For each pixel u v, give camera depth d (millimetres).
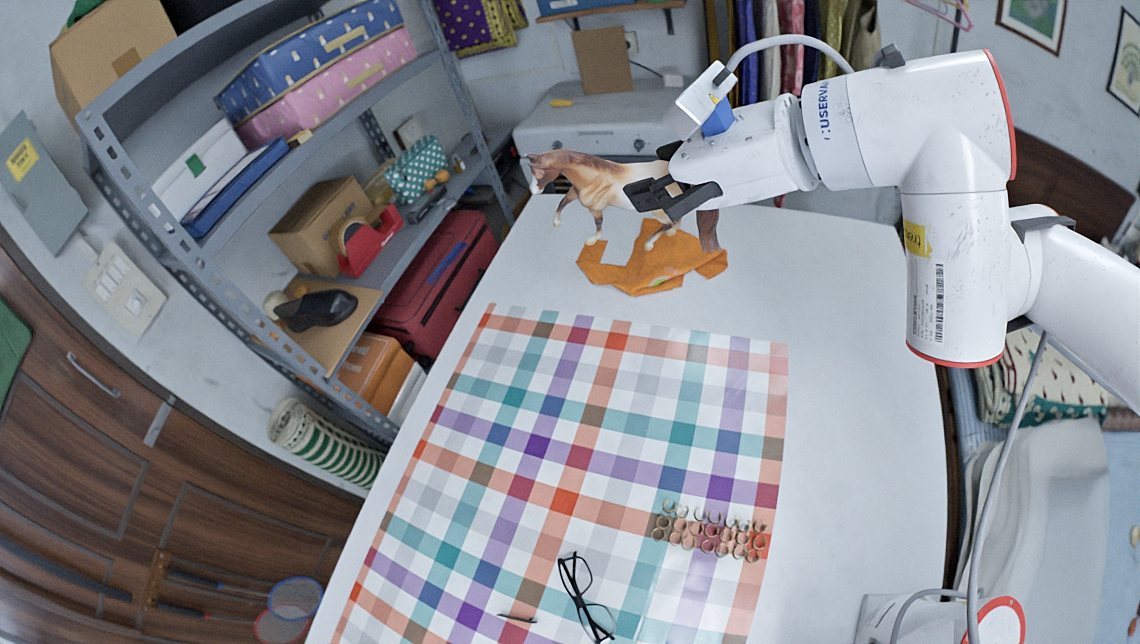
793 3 571
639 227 883
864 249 679
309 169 953
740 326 657
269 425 874
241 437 836
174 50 274
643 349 680
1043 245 104
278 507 943
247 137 655
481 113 1648
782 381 570
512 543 522
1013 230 117
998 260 113
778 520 444
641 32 1119
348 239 796
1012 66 451
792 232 761
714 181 262
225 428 786
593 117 1064
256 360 882
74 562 263
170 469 612
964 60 91
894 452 432
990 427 590
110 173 248
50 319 311
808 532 417
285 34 728
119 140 375
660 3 877
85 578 271
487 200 1373
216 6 338
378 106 1133
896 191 1131
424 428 687
